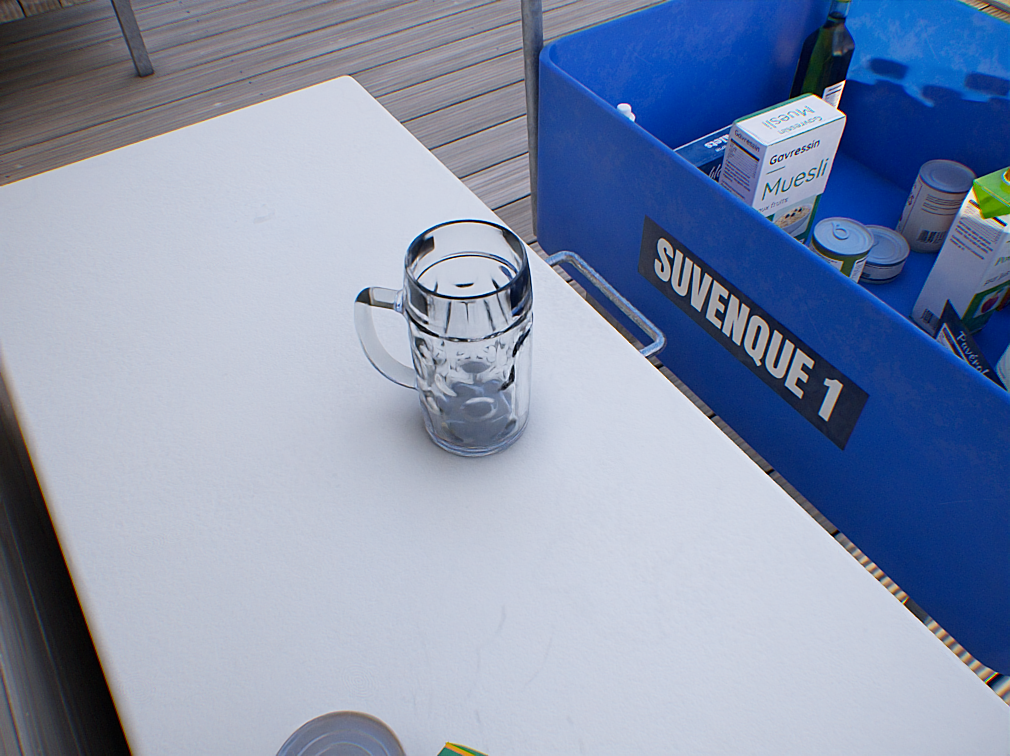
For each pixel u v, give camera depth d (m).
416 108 2.216
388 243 0.894
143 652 0.601
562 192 1.149
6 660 0.626
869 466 0.859
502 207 1.934
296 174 0.978
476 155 2.072
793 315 0.860
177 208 0.940
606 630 0.606
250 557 0.650
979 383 0.702
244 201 0.946
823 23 1.328
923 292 1.117
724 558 0.643
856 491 0.893
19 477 0.987
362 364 0.780
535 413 0.739
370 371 0.775
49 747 0.625
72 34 2.516
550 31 2.481
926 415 0.765
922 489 0.809
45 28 2.542
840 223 1.122
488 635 0.605
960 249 1.039
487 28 2.499
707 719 0.564
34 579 0.824
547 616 0.614
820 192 1.184
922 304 1.126
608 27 1.118
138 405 0.752
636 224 1.030
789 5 1.288
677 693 0.576
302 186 0.963
